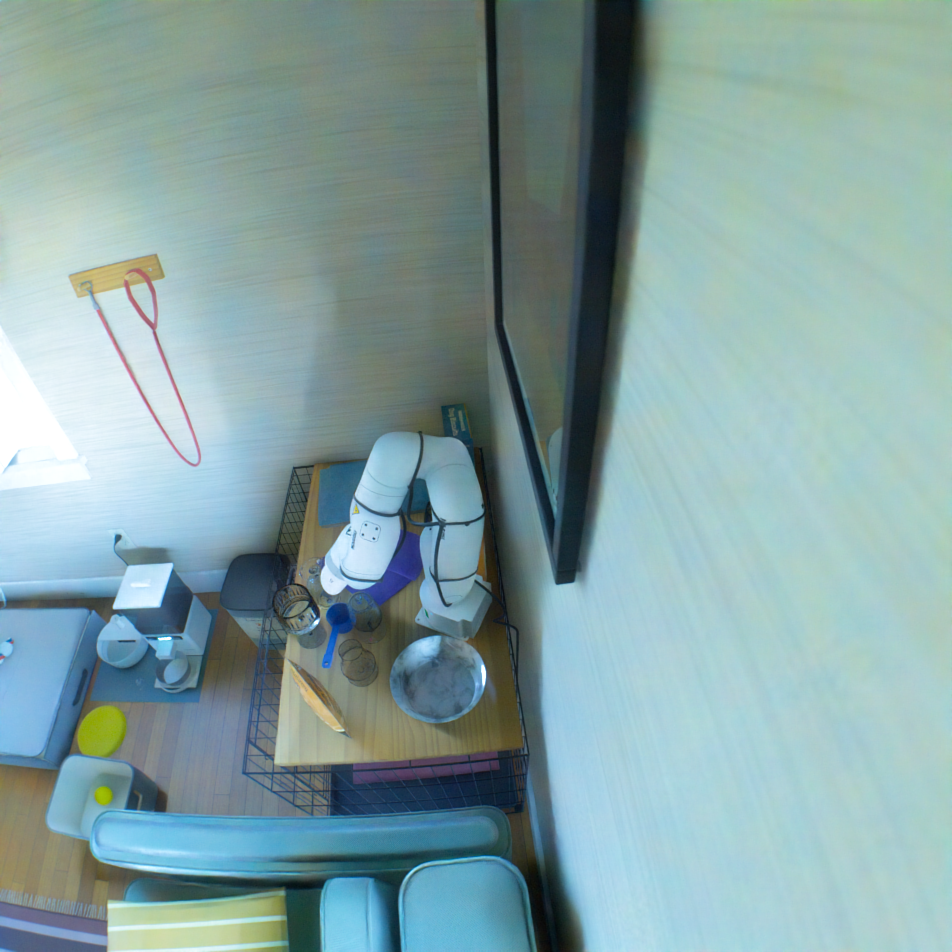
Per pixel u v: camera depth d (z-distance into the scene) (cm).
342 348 132.8
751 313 16.8
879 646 11.8
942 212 8.4
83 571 181.9
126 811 86.8
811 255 13.1
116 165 90.3
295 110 91.1
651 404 27.6
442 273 122.2
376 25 81.8
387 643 111.3
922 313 9.5
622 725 38.5
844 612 13.3
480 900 64.2
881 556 11.7
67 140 83.6
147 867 80.1
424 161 102.9
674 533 26.1
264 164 97.7
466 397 149.1
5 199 87.9
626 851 38.7
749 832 18.6
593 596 45.5
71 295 108.2
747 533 18.8
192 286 113.9
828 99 10.7
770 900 16.4
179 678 167.3
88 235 99.3
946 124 7.6
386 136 98.0
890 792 10.9
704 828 23.2
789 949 14.6
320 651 109.6
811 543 14.8
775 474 16.6
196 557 183.2
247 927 75.0
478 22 78.8
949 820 8.8
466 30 84.7
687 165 19.2
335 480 142.7
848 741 12.9
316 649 109.9
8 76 70.7
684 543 25.0
